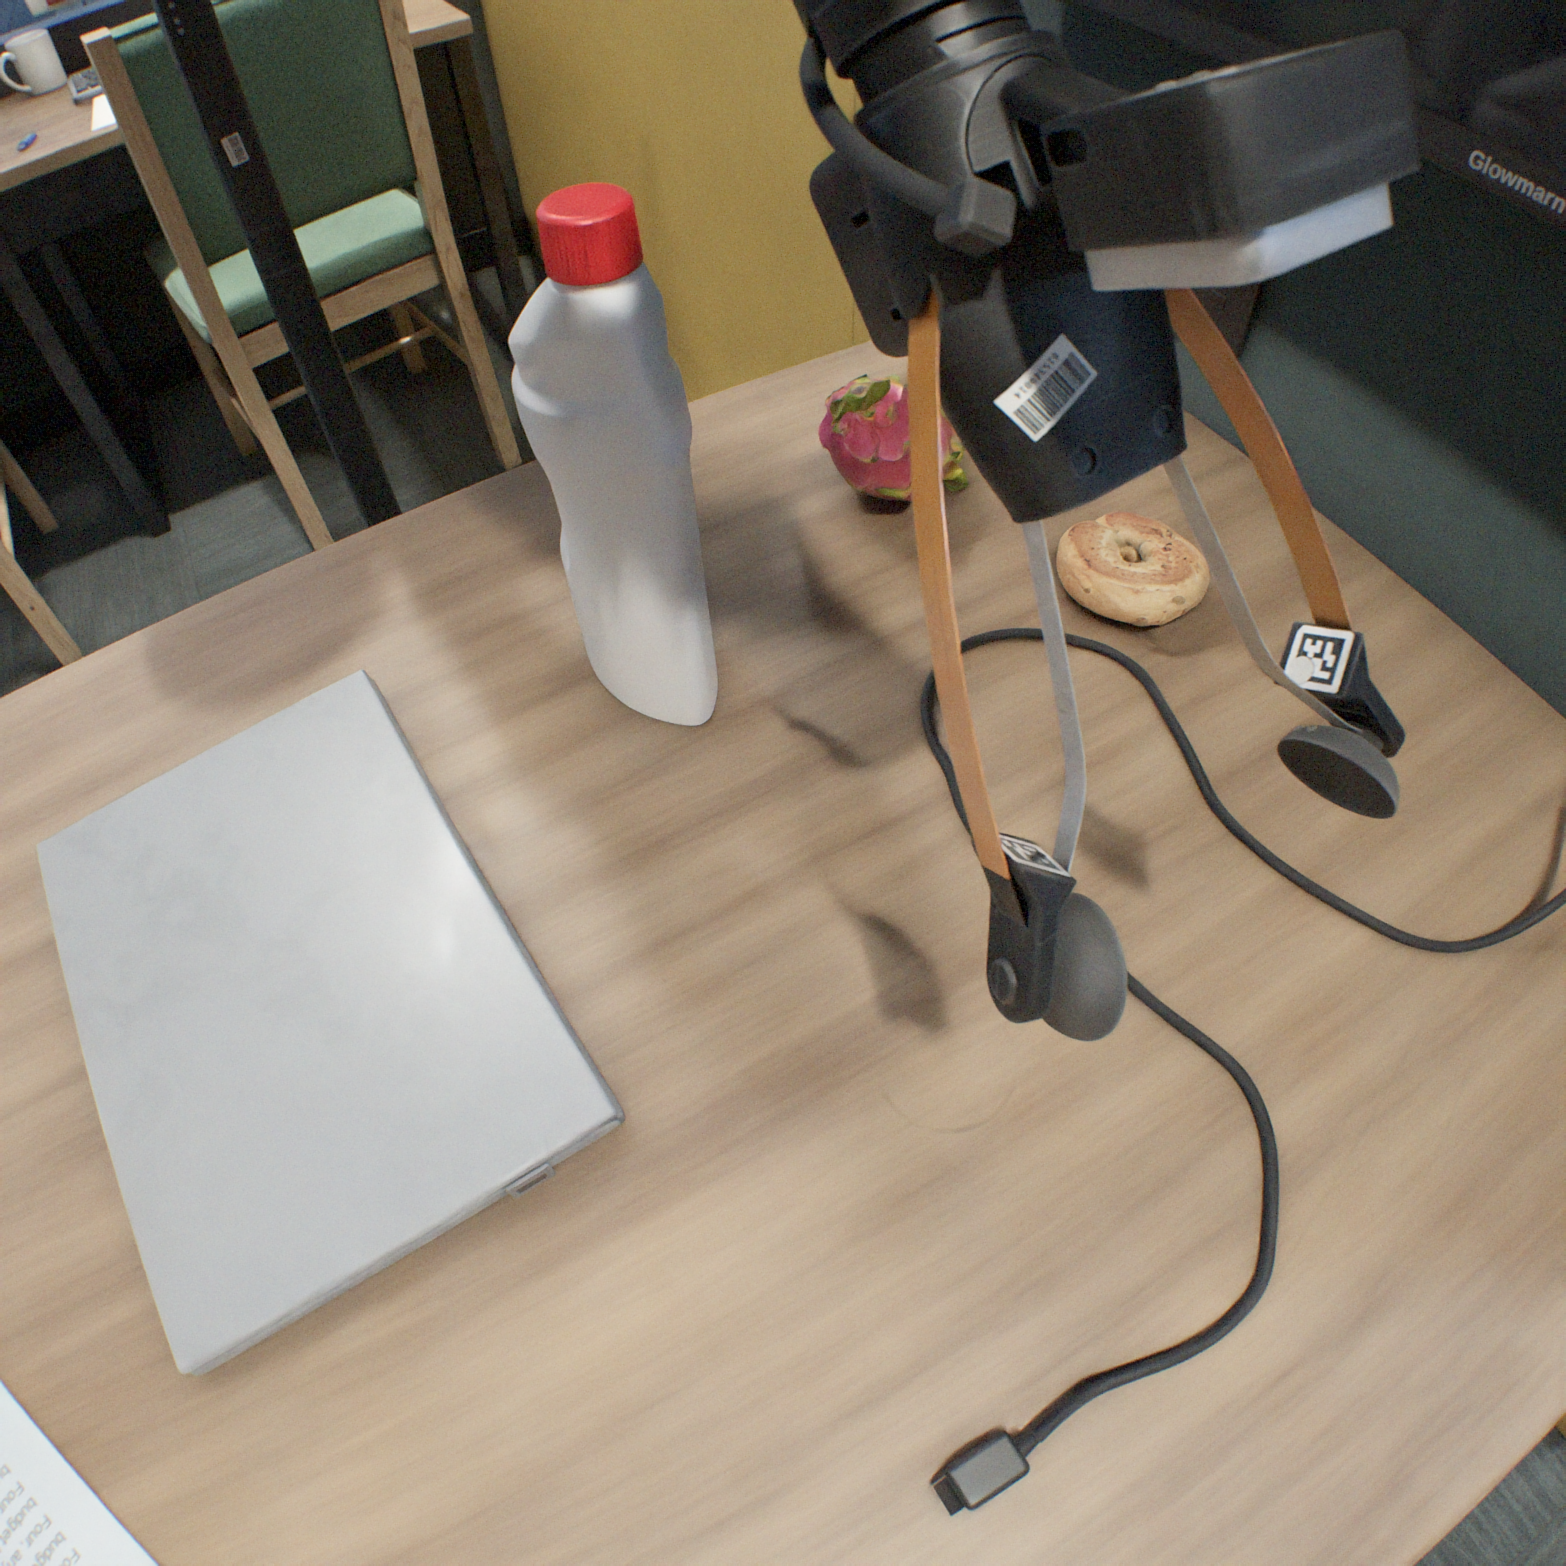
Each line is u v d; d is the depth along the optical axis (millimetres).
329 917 489
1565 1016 447
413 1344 393
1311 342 601
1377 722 275
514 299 1904
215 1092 438
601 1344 392
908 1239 412
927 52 182
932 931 493
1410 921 481
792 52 1092
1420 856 502
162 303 2045
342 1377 385
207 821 525
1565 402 470
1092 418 213
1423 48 390
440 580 648
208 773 544
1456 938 474
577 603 541
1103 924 253
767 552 648
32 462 2062
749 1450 368
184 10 592
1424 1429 353
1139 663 583
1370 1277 389
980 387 209
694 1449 369
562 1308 401
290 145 1276
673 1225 419
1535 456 500
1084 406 211
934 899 502
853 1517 352
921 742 557
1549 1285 378
